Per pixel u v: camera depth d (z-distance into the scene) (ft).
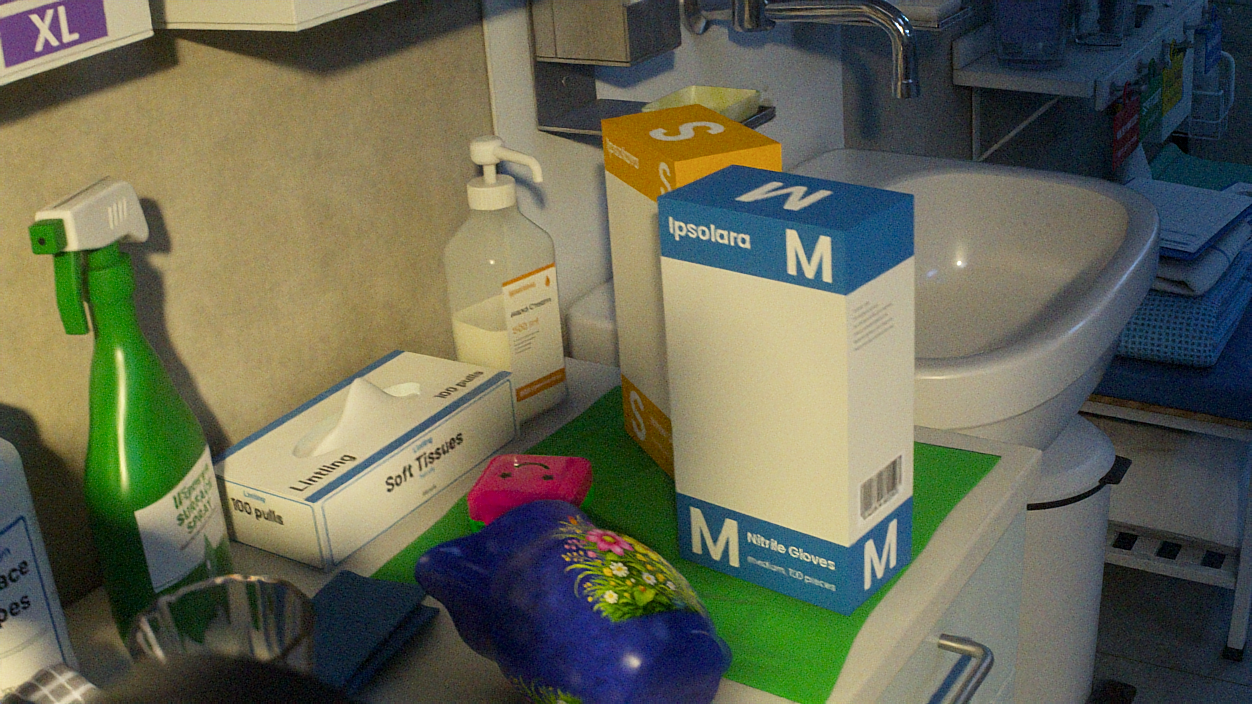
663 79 4.601
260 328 3.371
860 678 2.594
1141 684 6.976
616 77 4.384
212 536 2.897
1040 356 3.794
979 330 5.074
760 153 2.978
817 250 2.517
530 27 3.984
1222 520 7.096
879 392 2.670
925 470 3.260
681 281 2.741
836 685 2.580
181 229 3.123
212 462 3.188
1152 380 6.732
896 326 2.669
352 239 3.583
